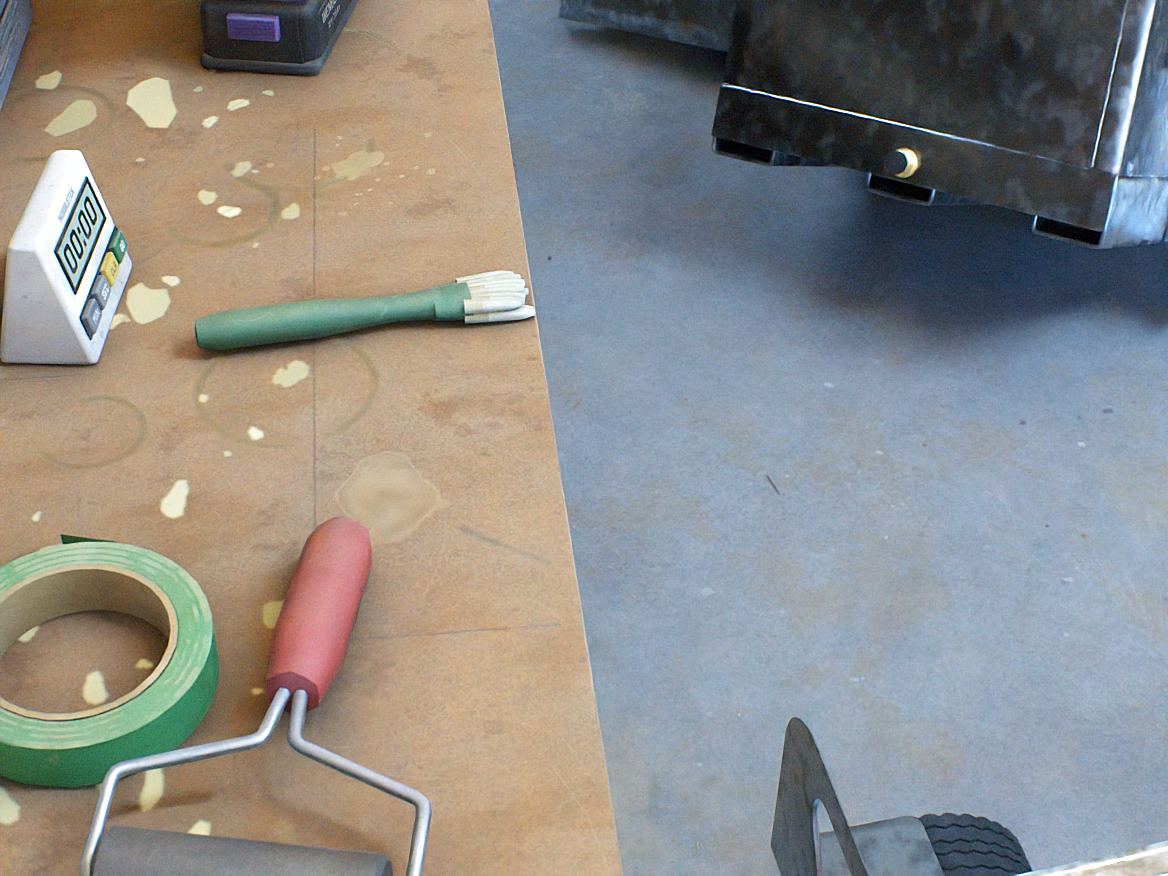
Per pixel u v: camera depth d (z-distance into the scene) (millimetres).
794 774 1331
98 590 750
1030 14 2044
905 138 2144
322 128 1044
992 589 2031
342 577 734
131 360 884
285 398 864
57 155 891
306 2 1065
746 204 2596
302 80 1086
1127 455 2202
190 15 1149
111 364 882
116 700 689
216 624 754
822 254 2507
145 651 742
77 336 868
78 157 892
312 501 811
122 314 912
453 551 788
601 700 1907
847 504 2133
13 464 827
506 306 899
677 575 2045
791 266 2485
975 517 2118
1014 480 2167
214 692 723
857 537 2092
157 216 977
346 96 1071
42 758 676
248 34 1068
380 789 657
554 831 678
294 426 849
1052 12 2029
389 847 671
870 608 2008
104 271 896
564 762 703
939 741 1867
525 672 737
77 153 893
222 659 740
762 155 2338
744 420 2244
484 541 793
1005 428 2238
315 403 861
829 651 1960
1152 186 2148
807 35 2198
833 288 2449
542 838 675
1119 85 1998
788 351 2346
